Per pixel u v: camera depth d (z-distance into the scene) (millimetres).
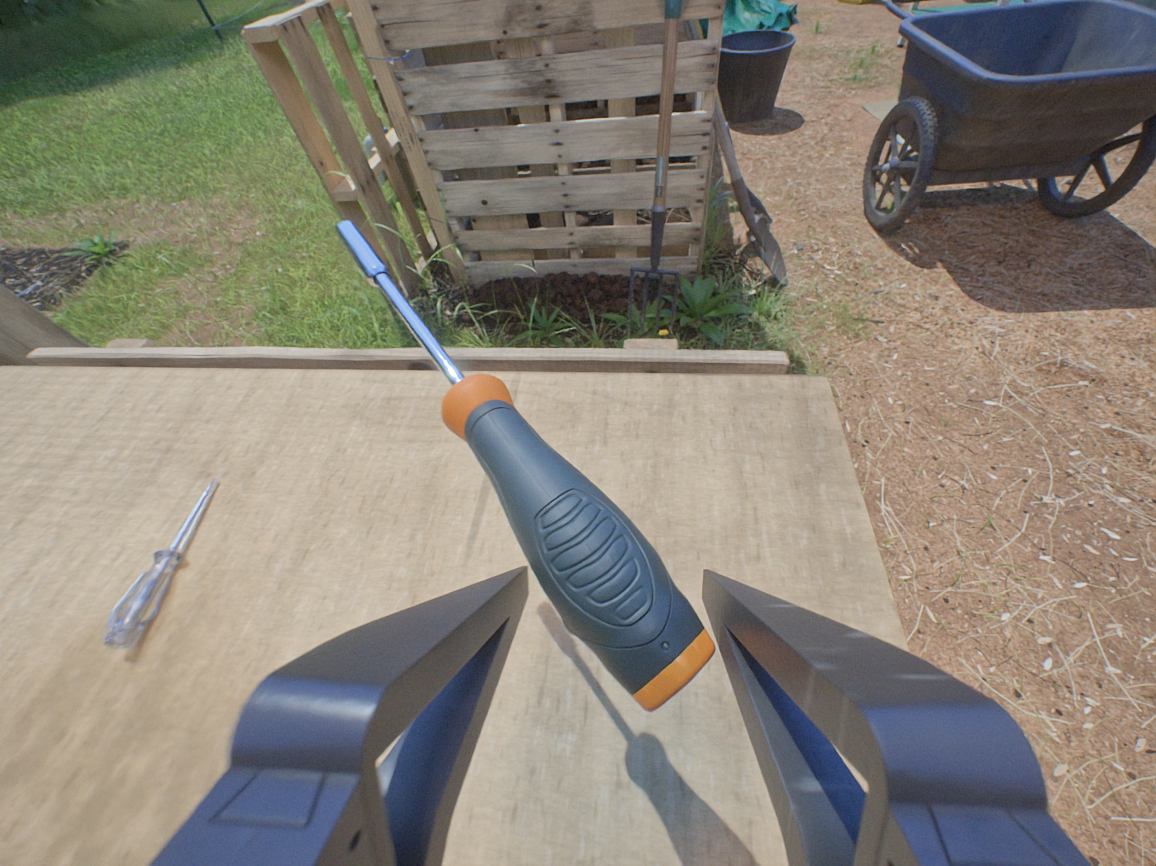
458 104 1483
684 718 264
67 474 433
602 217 2043
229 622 327
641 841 233
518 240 1851
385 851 67
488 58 1432
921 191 1782
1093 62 1805
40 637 334
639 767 252
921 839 53
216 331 2031
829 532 324
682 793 243
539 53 2322
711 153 1527
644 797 244
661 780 247
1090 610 1061
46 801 270
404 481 388
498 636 115
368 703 63
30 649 329
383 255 2050
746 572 312
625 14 1260
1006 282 1790
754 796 240
